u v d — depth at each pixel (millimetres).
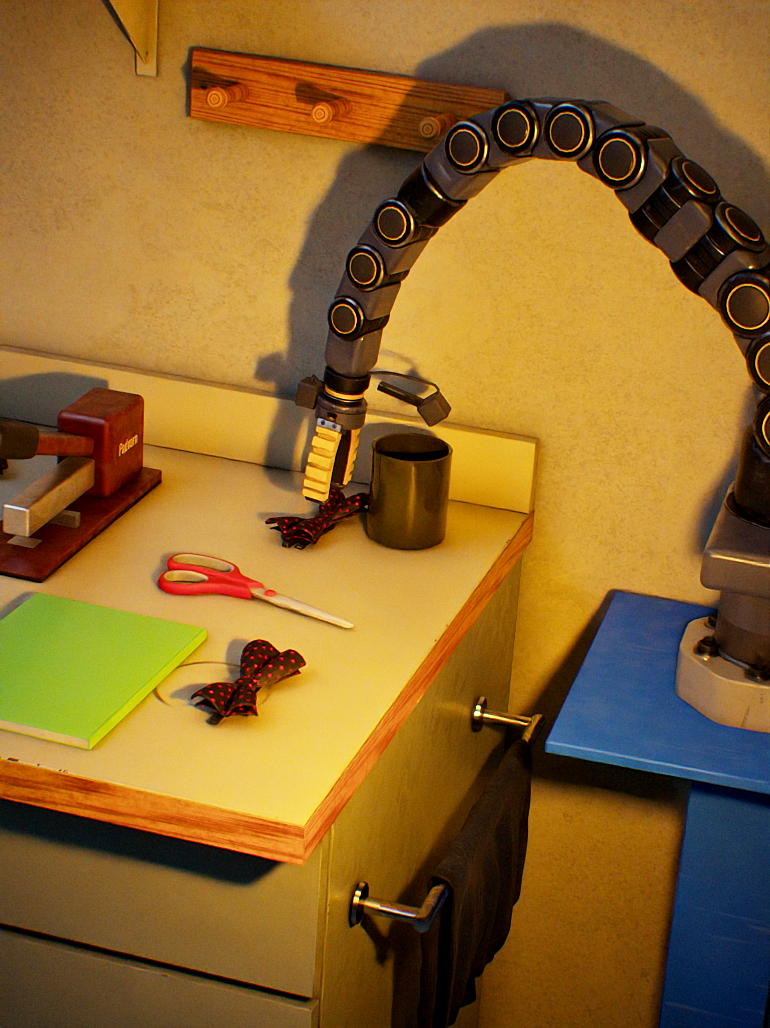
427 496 2181
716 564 1887
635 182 1923
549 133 1959
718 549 1886
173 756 1786
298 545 2192
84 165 2340
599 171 1938
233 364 2372
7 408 2448
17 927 1918
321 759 1800
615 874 2460
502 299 2259
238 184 2297
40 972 1908
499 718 2225
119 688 1866
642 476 2284
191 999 1872
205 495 2295
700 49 2113
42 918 1886
